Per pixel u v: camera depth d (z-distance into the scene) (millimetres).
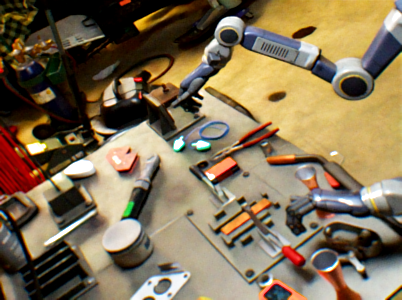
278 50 1342
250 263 1170
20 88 4046
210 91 3497
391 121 2657
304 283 1088
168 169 1579
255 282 1132
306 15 4001
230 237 1236
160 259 1283
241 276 1158
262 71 3519
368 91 1324
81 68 4650
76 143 3266
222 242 1250
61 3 4233
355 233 1150
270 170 1418
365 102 2859
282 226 1228
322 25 3777
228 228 1265
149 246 1306
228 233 1255
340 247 1120
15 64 4046
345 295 996
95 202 1566
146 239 1304
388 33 1282
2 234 1389
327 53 3427
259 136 1562
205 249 1260
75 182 1691
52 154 3243
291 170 1390
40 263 1372
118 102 2704
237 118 1682
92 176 1687
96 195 1593
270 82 3367
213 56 1289
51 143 3315
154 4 4229
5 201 1702
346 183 1246
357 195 1053
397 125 2617
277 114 3046
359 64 1348
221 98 3303
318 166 1367
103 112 2707
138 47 4606
